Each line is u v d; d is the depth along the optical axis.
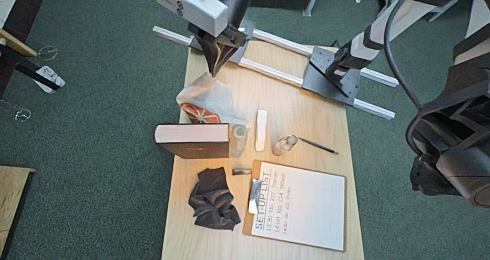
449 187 0.275
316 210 0.548
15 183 1.056
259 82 0.654
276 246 0.519
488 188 0.183
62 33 1.509
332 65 0.606
